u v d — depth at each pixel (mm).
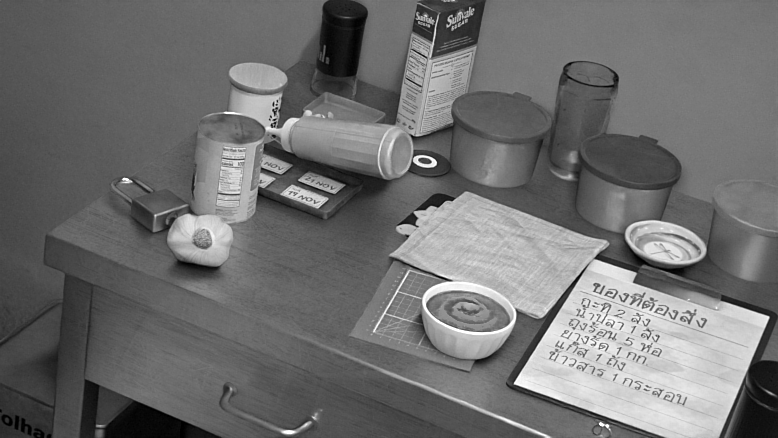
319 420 1974
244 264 2028
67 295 2082
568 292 2076
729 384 1958
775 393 1740
